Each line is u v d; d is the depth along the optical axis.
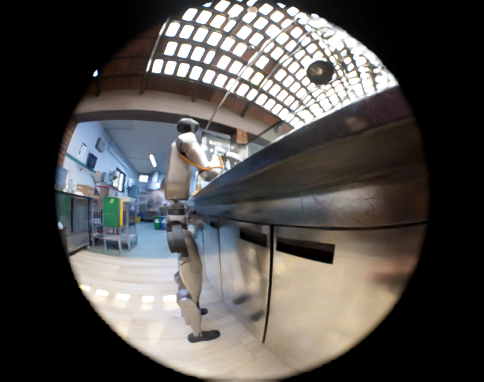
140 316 0.315
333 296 0.145
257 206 0.407
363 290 0.097
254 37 0.853
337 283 0.150
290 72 1.476
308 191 0.250
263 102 2.074
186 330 0.359
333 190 0.198
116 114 0.951
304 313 0.184
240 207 0.502
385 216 0.102
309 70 0.876
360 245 0.134
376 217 0.117
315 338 0.120
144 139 2.548
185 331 0.348
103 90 0.583
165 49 0.681
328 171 0.121
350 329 0.069
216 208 0.757
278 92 1.893
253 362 0.178
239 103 2.001
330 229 0.196
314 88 1.665
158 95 1.277
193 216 0.748
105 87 0.571
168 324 0.360
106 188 1.159
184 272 0.372
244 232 0.458
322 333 0.116
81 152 0.815
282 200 0.316
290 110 2.271
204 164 0.435
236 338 0.356
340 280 0.147
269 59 1.242
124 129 1.851
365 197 0.140
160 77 1.050
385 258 0.084
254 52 1.110
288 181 0.177
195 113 1.647
